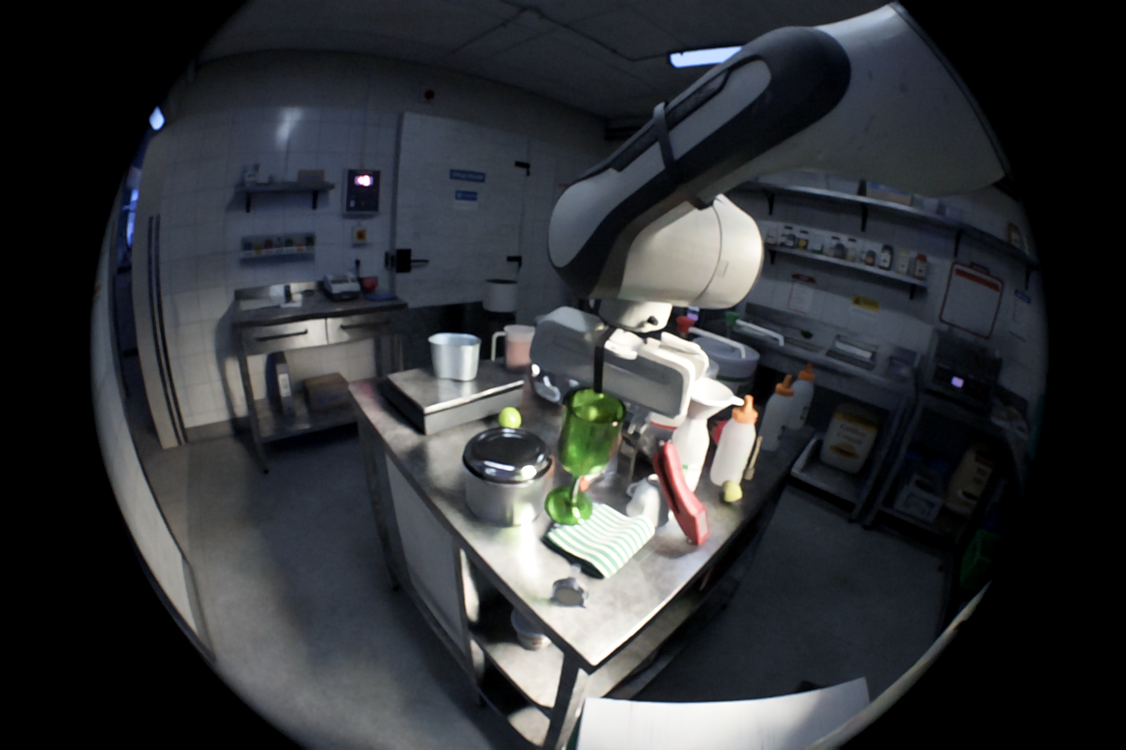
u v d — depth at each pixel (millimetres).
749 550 1306
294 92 1748
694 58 1751
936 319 1909
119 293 2352
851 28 111
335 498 1800
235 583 1103
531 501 662
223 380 1974
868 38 105
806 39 119
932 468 1835
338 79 1908
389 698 898
